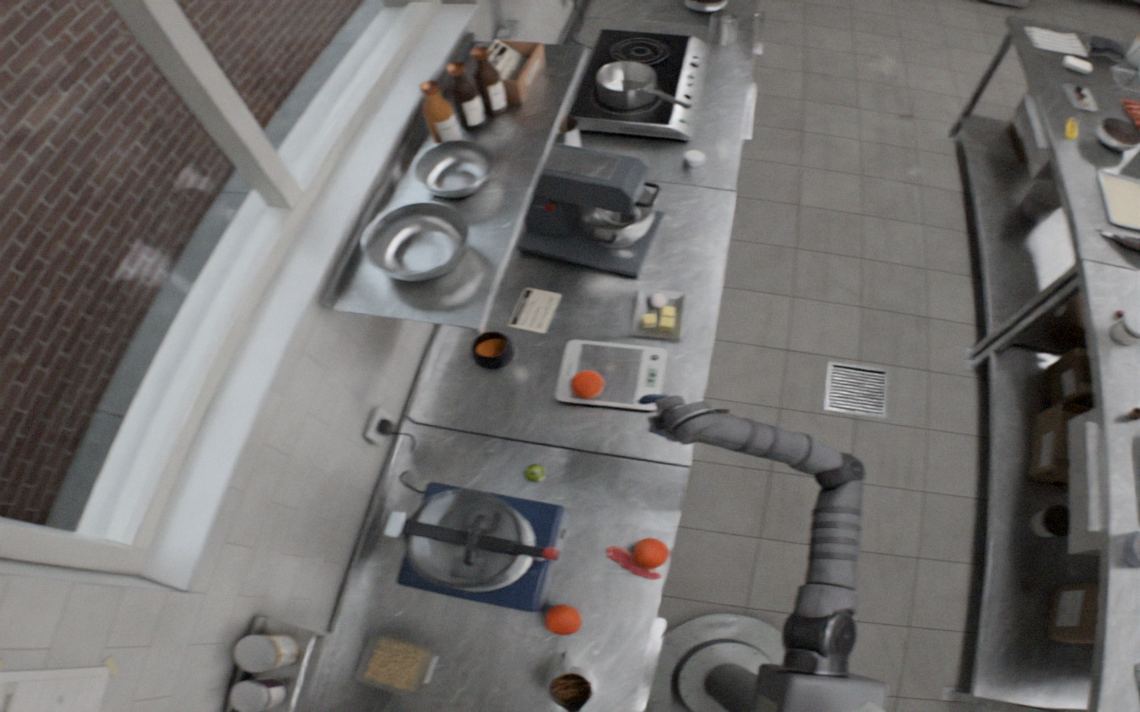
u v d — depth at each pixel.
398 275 1.105
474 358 1.715
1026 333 2.420
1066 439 2.025
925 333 2.668
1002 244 2.621
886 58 3.503
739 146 2.049
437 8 1.478
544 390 1.706
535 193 1.693
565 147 1.636
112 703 0.731
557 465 1.613
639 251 1.840
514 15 1.761
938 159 3.111
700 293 1.805
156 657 0.825
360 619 1.467
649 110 2.048
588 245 1.861
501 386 1.719
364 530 1.508
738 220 2.993
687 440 1.179
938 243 2.872
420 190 1.275
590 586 1.474
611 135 2.103
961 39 3.585
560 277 1.858
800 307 2.765
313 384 1.184
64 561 0.748
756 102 3.357
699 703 1.969
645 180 1.657
